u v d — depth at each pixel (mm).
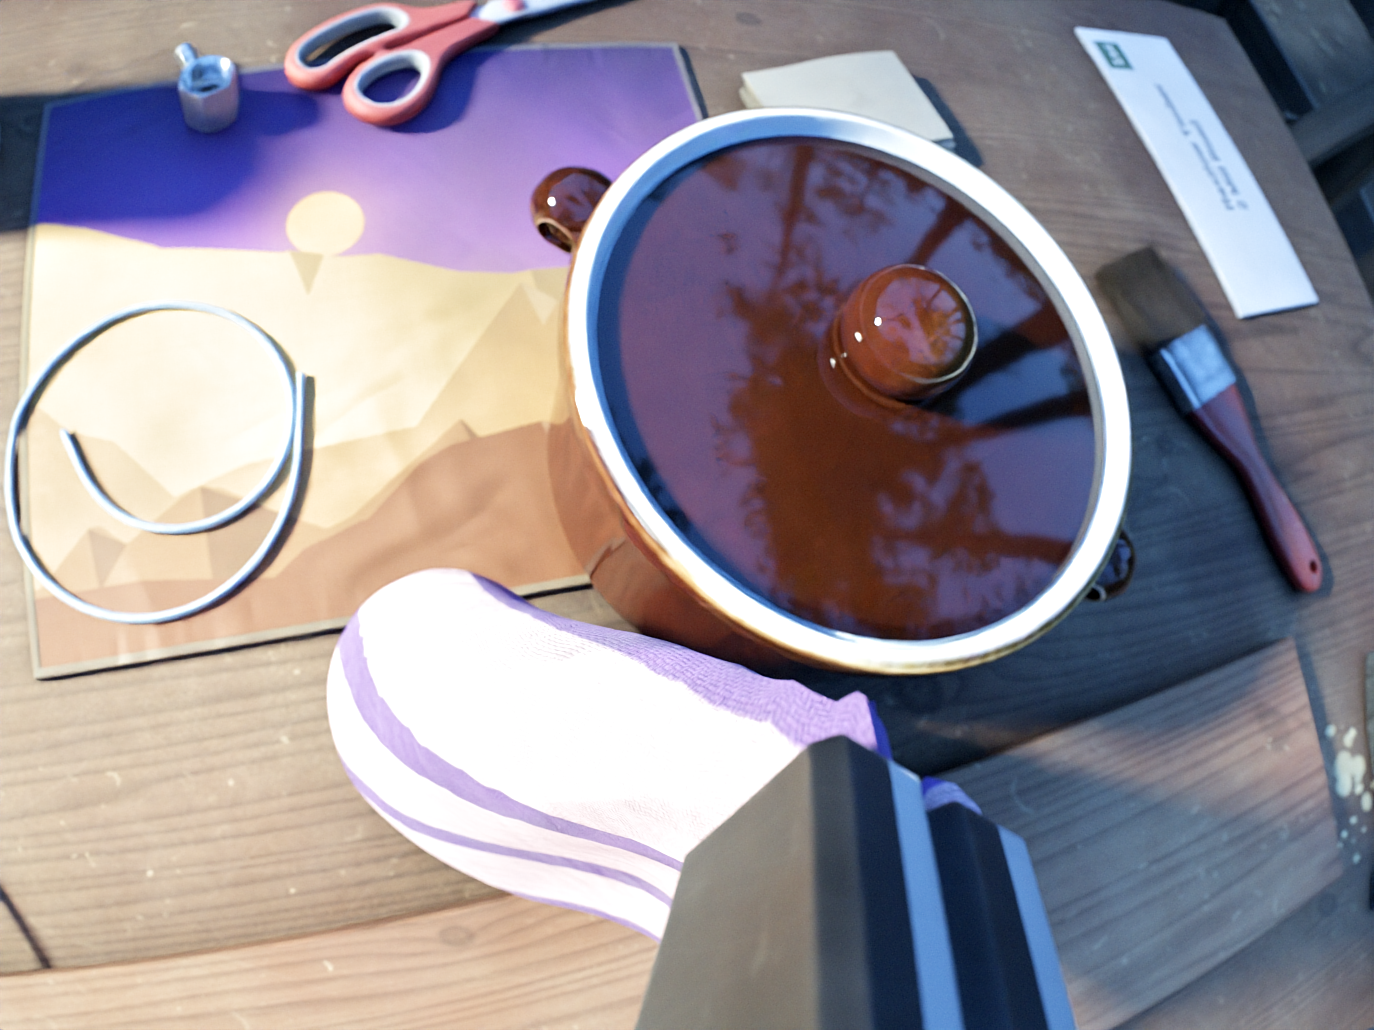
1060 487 294
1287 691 422
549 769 130
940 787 74
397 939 289
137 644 307
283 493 338
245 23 397
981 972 53
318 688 325
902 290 259
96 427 324
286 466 341
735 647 296
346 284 368
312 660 327
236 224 363
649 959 309
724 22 473
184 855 294
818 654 253
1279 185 588
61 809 285
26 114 353
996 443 287
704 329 273
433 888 315
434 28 409
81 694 299
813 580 262
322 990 277
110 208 349
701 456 263
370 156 388
